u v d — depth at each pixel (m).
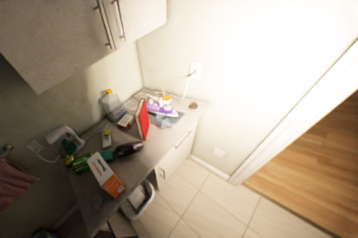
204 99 0.791
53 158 0.918
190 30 0.624
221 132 0.839
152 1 0.563
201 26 0.580
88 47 0.471
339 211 0.778
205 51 0.628
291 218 0.822
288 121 0.531
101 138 0.867
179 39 0.691
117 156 0.645
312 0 0.350
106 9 0.456
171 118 0.766
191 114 0.741
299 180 0.938
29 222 1.023
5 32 0.325
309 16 0.367
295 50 0.418
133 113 0.956
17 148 0.735
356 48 0.335
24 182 0.772
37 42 0.373
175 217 1.028
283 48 0.437
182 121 0.725
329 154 0.986
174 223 1.003
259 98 0.572
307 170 0.963
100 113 1.025
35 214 1.029
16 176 0.712
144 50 0.934
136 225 1.079
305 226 0.781
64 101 0.796
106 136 0.843
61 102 0.787
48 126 0.797
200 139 1.038
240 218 0.900
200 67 0.689
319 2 0.344
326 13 0.346
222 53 0.579
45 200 1.035
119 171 0.626
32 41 0.365
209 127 0.892
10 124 0.664
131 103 1.076
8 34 0.330
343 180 0.864
